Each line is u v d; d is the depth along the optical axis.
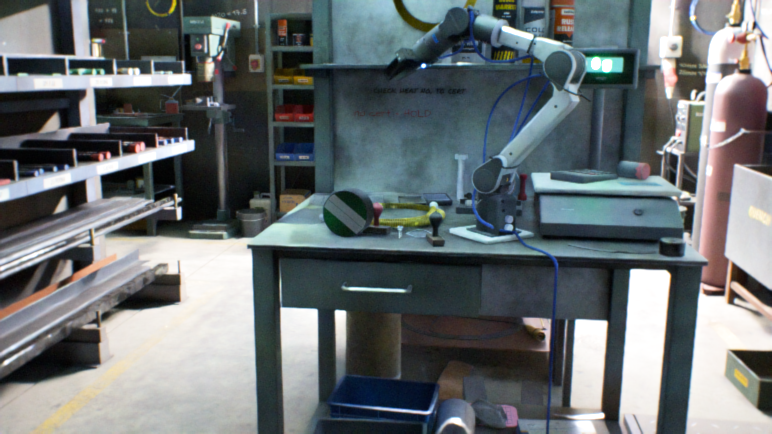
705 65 5.134
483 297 2.158
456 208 1.807
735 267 3.780
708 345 3.246
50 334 2.784
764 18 4.629
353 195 1.527
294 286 1.529
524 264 1.456
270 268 1.528
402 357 3.096
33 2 3.381
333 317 2.206
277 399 1.592
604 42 1.964
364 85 2.077
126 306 3.749
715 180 3.920
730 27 4.058
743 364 2.743
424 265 1.480
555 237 1.558
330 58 2.044
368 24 2.041
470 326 3.123
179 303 3.778
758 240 3.378
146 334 3.353
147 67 3.445
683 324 1.432
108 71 3.093
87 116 3.725
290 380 2.861
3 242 2.921
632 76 1.738
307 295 1.529
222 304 3.788
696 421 2.446
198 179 5.834
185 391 2.759
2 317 3.057
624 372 2.950
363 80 2.075
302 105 5.522
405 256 1.487
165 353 3.129
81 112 3.668
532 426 1.988
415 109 2.071
